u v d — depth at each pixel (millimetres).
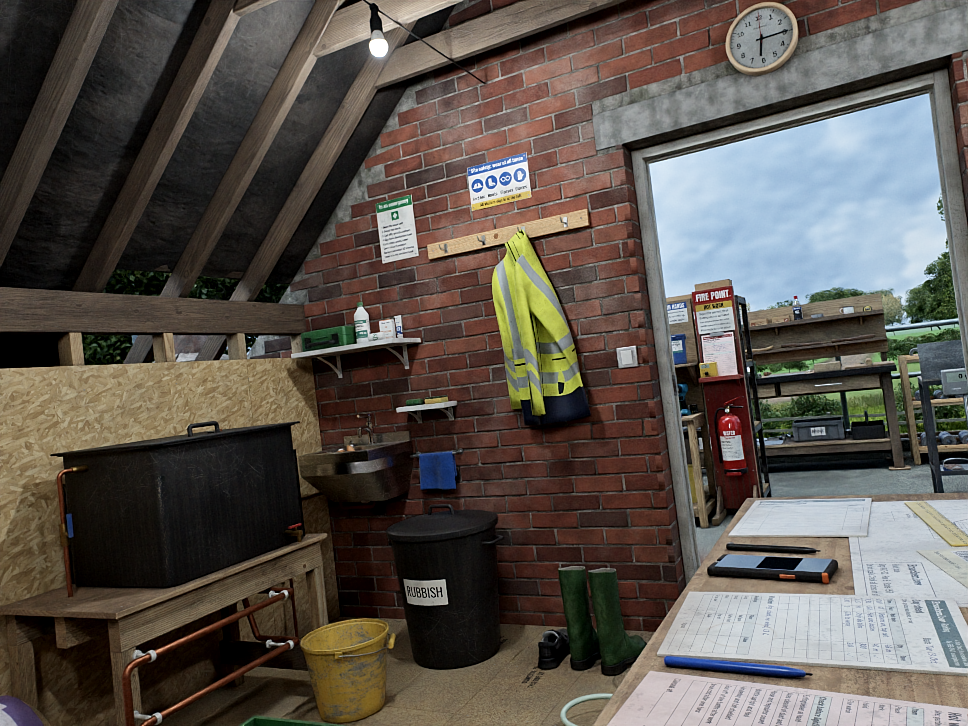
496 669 2853
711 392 5066
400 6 2664
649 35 2987
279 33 2799
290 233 3462
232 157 3041
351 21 2763
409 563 2931
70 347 2695
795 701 655
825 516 1317
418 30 3298
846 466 6445
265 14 2696
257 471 2630
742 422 4981
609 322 3096
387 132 3572
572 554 3206
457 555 2892
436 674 2877
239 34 2677
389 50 3154
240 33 2677
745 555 1091
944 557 1017
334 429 3777
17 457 2473
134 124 2616
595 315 3122
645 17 2989
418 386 3536
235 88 2810
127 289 30683
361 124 3438
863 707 633
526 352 3090
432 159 3462
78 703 2562
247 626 3246
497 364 3345
